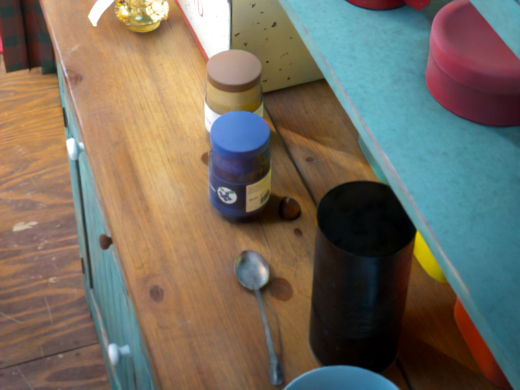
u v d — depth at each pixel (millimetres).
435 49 991
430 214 897
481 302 825
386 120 989
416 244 1274
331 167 1401
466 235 879
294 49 1485
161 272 1260
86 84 1529
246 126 1282
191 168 1397
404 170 938
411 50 1072
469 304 833
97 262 1915
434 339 1189
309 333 1172
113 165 1400
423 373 1154
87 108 1488
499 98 964
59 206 2493
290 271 1263
